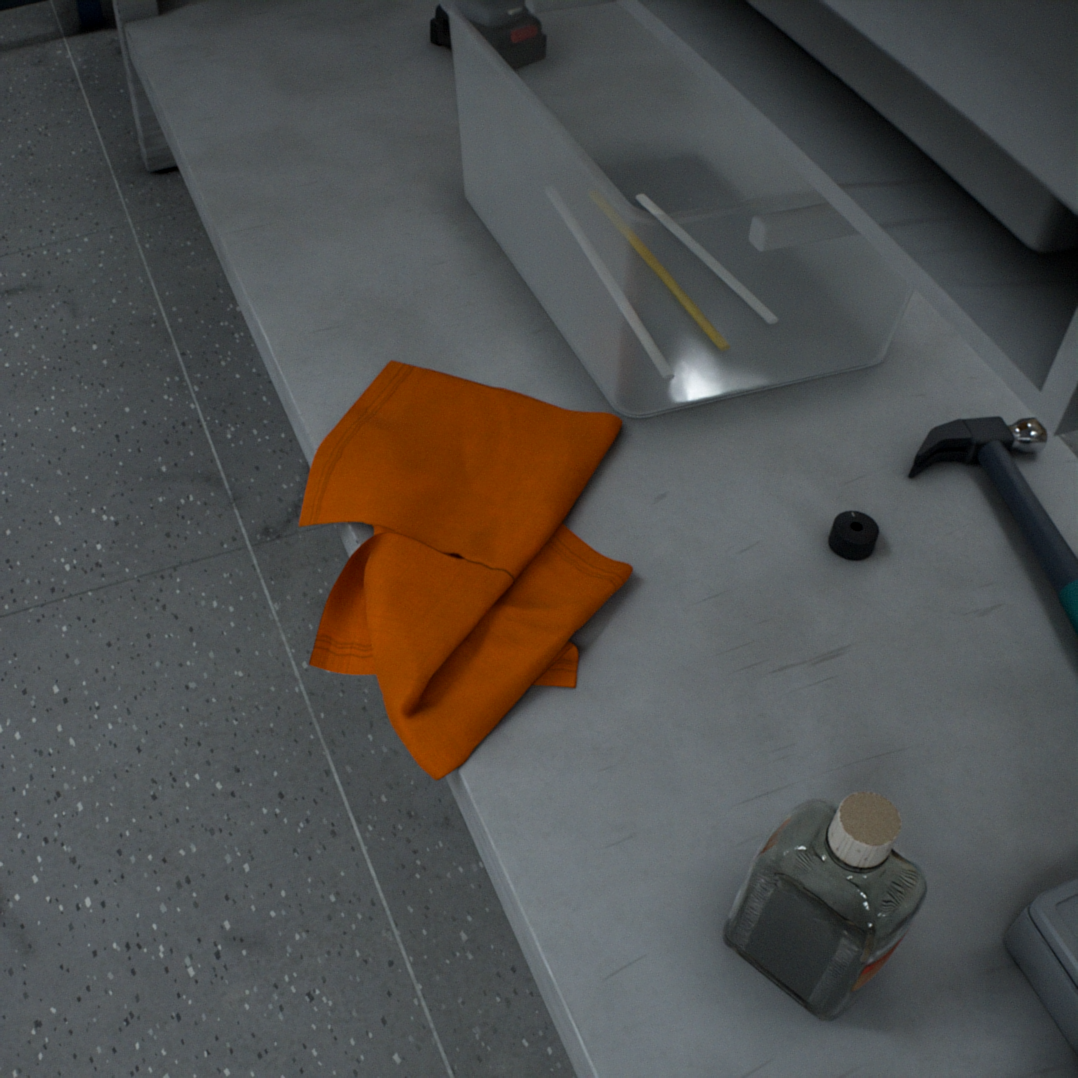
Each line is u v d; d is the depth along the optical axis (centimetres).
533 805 79.7
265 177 120.5
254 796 106.2
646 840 78.2
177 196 157.5
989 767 81.1
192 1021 95.1
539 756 81.8
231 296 144.8
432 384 101.5
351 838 103.9
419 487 93.7
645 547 91.9
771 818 79.0
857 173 30.7
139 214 155.3
